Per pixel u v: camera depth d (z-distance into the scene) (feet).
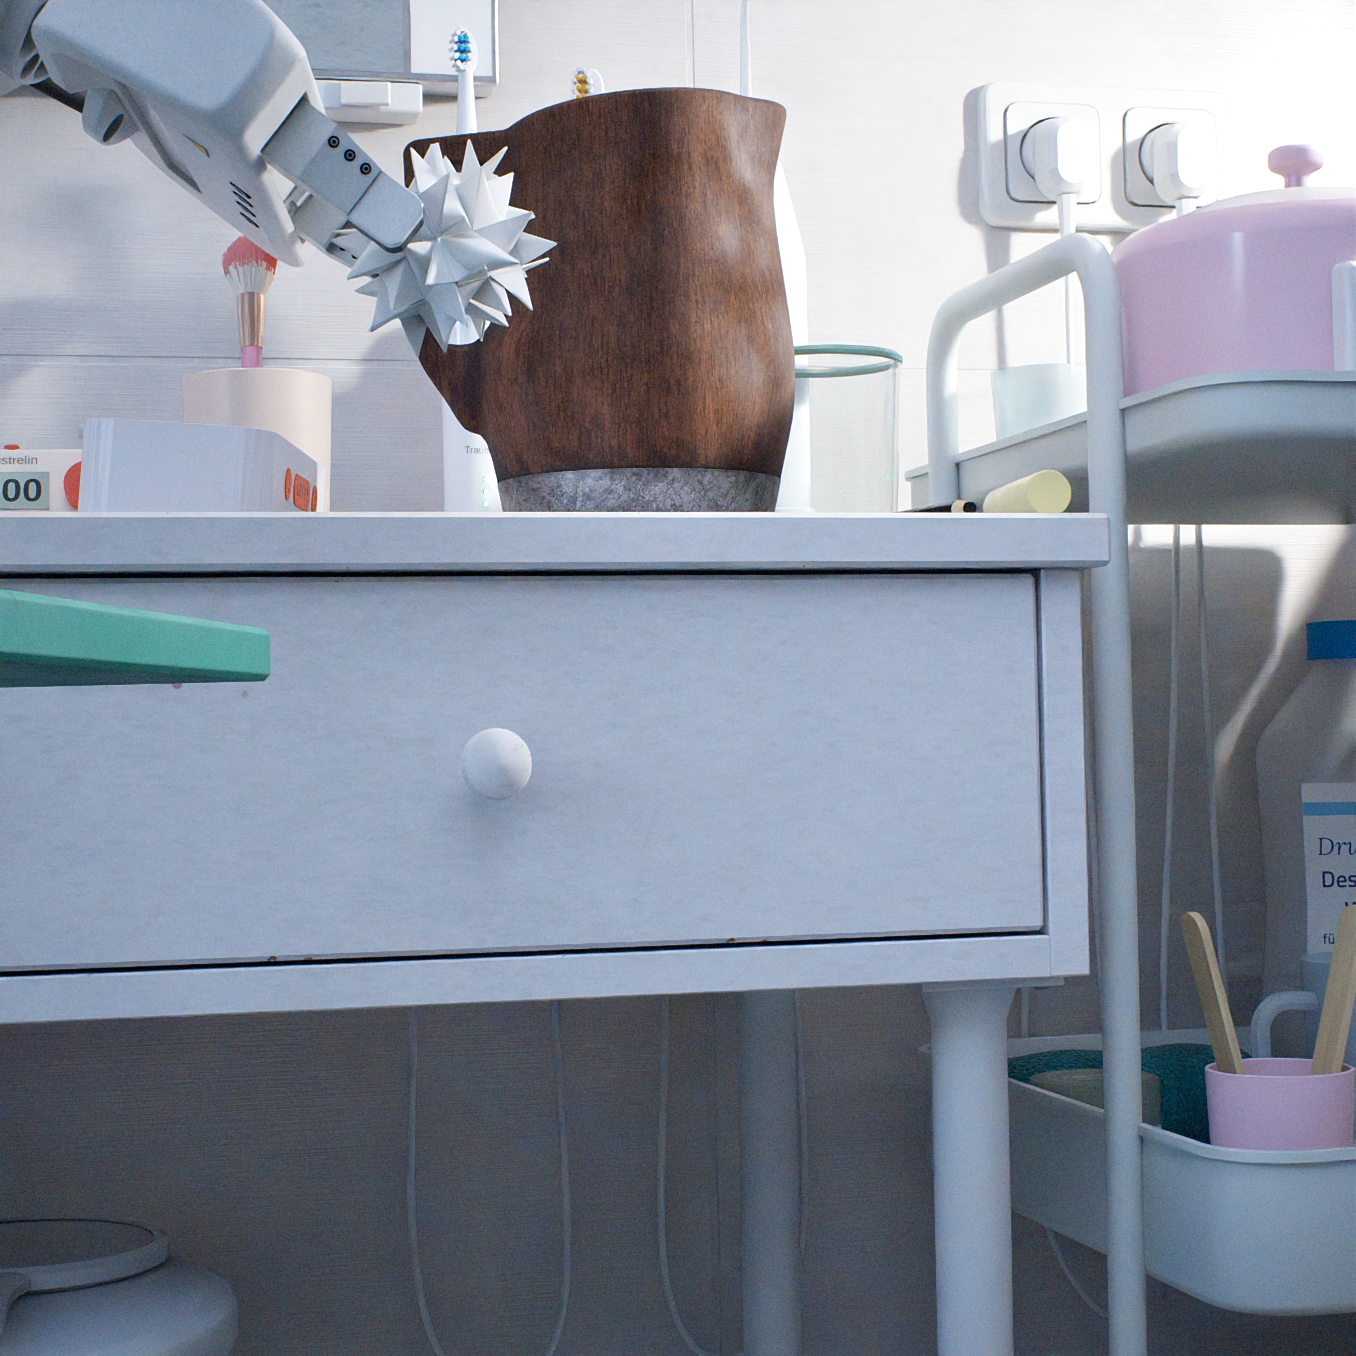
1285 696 4.718
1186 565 4.678
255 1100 4.247
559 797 2.991
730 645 3.046
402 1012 4.310
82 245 4.220
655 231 3.257
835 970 3.065
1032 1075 3.983
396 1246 4.296
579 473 3.258
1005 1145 3.213
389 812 2.943
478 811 2.967
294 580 2.927
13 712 2.845
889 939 3.122
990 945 3.113
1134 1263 3.420
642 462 3.242
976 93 4.606
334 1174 4.275
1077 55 4.655
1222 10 4.728
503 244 2.661
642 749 3.016
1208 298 3.360
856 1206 4.492
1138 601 4.653
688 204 3.274
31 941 2.843
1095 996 4.611
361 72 4.240
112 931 2.864
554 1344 4.260
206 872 2.891
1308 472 3.641
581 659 3.002
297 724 2.920
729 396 3.264
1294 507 4.209
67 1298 3.310
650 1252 4.401
